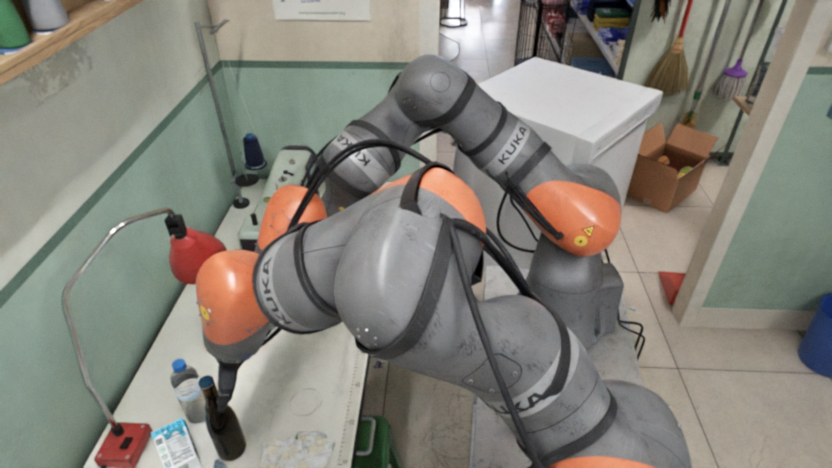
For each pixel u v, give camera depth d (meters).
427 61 1.026
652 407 0.702
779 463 1.910
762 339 2.361
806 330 2.396
